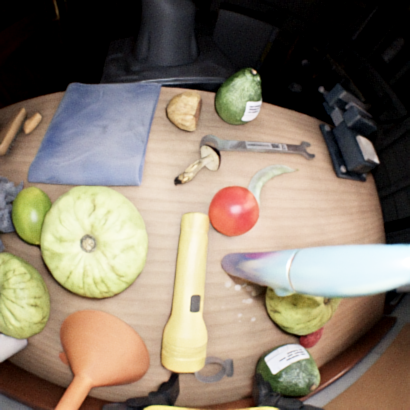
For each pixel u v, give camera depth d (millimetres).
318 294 54
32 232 123
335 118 300
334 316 181
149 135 234
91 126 219
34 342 97
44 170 176
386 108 725
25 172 180
